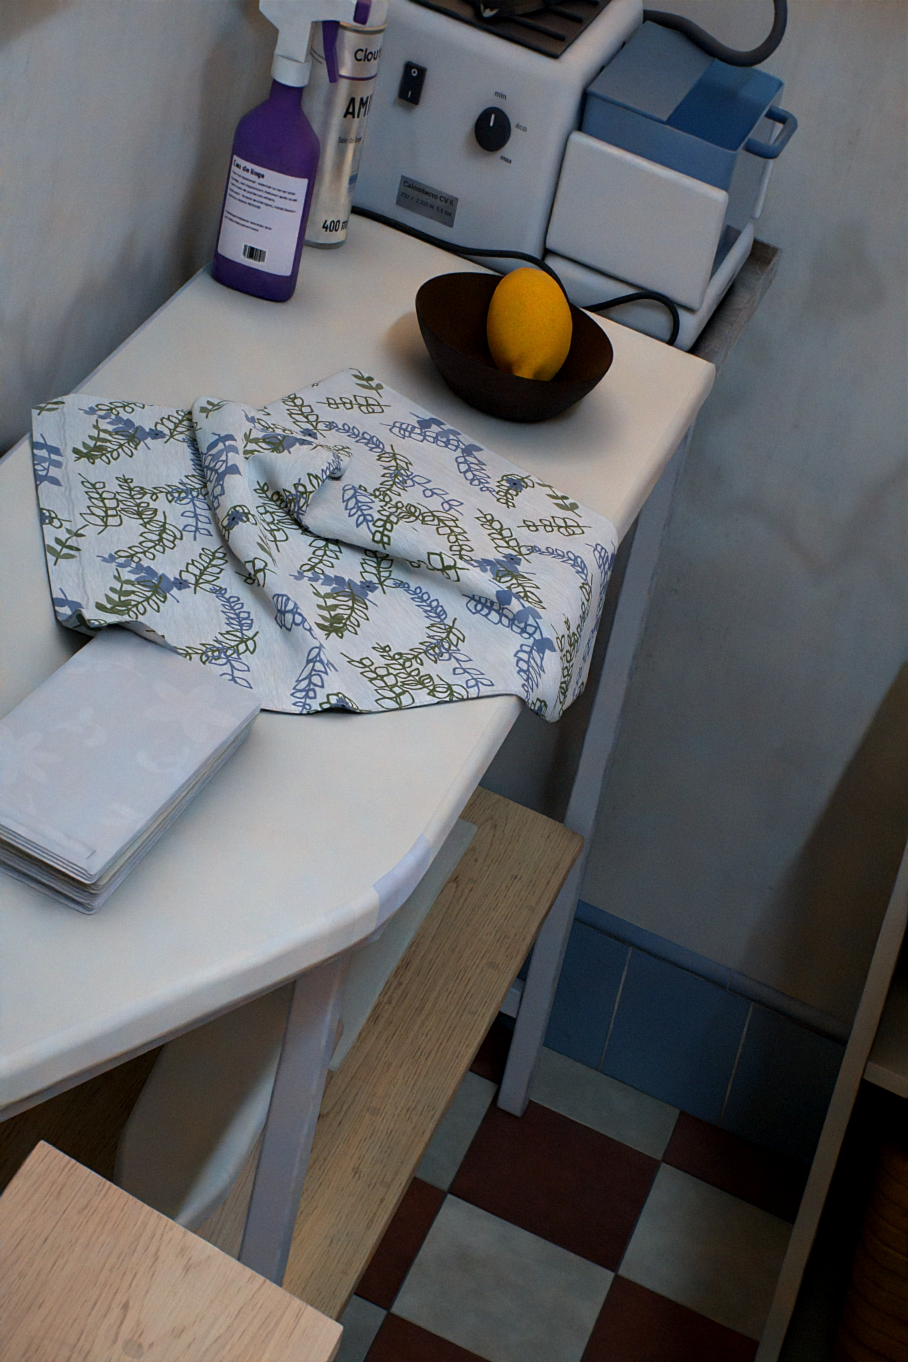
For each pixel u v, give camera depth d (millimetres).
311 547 2335
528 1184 3361
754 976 3450
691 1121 3525
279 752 2103
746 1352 3232
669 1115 3523
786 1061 3468
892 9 3035
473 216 2889
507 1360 3129
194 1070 2600
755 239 3131
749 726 3348
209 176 2781
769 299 3177
